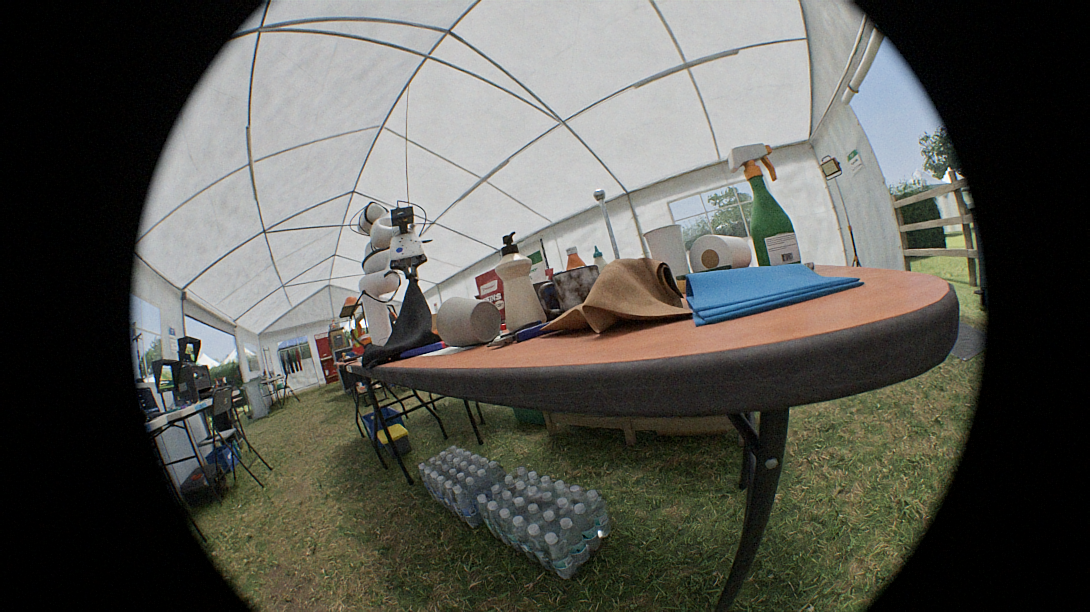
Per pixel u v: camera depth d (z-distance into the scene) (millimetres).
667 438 1107
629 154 2898
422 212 3949
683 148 2656
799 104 1423
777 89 1387
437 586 439
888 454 266
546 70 1771
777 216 287
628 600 361
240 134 542
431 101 1944
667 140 2571
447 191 3503
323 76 829
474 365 223
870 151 749
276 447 1409
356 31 647
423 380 272
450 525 761
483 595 424
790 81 1205
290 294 4496
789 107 1533
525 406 171
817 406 771
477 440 1564
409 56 1280
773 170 288
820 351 67
